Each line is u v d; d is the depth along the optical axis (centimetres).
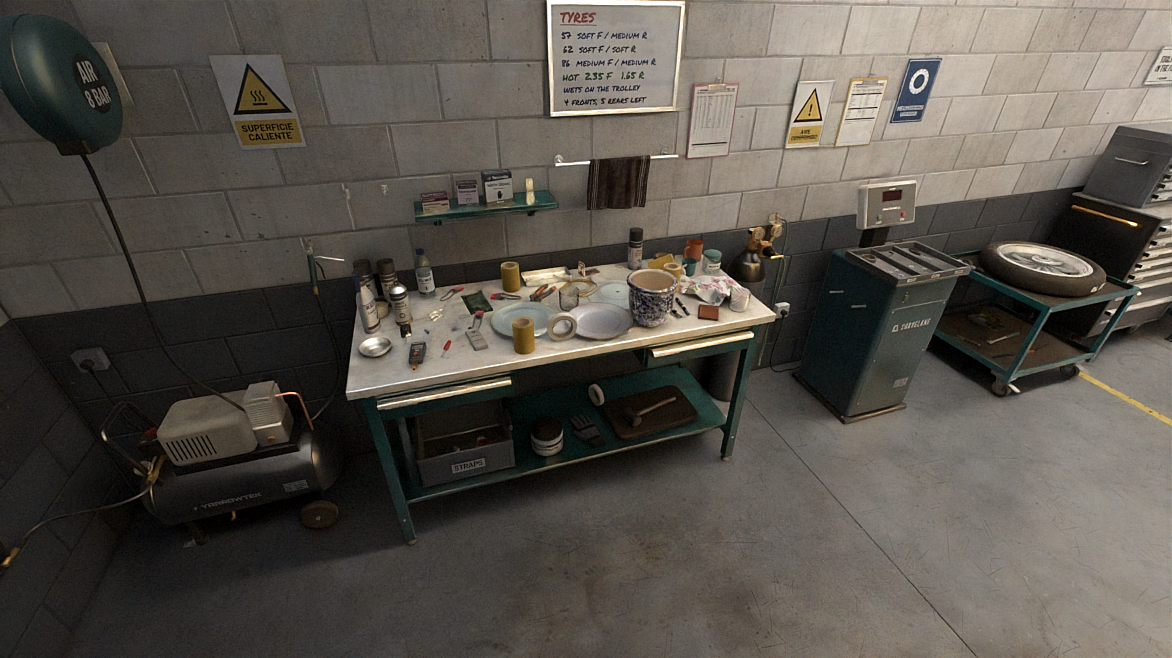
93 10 147.4
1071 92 287.8
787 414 288.5
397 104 184.4
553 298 217.9
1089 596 200.1
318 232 198.2
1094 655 181.6
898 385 280.2
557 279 229.0
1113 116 309.2
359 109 181.4
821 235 283.1
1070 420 286.7
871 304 251.5
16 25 123.0
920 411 291.8
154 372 205.7
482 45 183.3
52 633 175.9
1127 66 291.4
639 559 211.5
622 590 200.1
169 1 151.5
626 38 196.9
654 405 253.0
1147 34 283.5
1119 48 282.3
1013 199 319.1
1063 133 302.9
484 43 183.2
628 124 215.5
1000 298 370.9
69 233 173.0
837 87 238.3
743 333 213.1
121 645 181.0
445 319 202.4
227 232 188.0
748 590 200.7
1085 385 313.9
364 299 185.4
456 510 231.1
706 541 219.0
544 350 184.8
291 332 215.3
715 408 261.0
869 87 242.9
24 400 180.4
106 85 145.0
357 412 246.4
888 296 241.3
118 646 180.8
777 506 234.8
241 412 195.7
